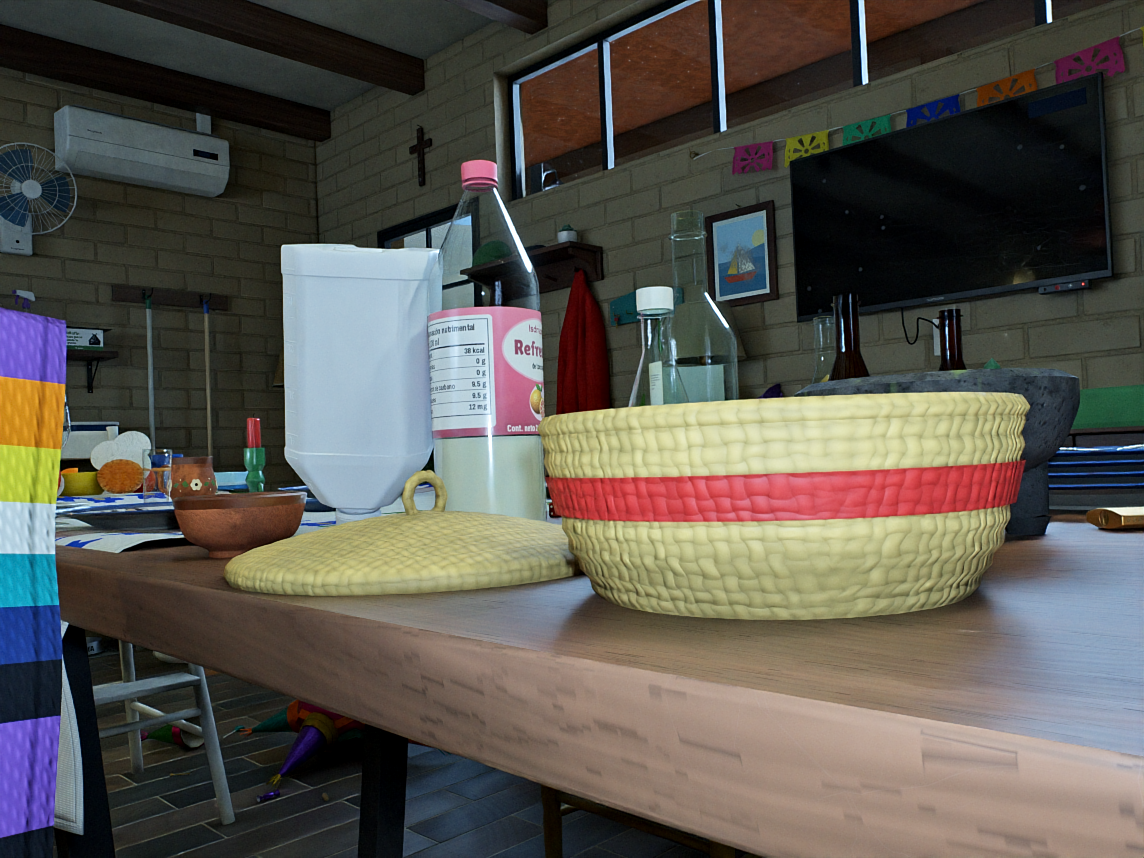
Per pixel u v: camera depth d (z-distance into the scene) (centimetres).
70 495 188.7
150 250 485.9
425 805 223.4
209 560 68.8
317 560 49.6
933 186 284.7
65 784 77.2
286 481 534.4
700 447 35.0
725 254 347.6
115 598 63.8
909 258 290.3
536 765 33.2
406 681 38.3
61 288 454.7
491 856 193.5
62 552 81.2
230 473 197.3
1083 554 52.3
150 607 59.3
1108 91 258.1
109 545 82.1
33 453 40.7
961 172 278.7
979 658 28.5
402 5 422.7
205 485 176.5
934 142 284.4
